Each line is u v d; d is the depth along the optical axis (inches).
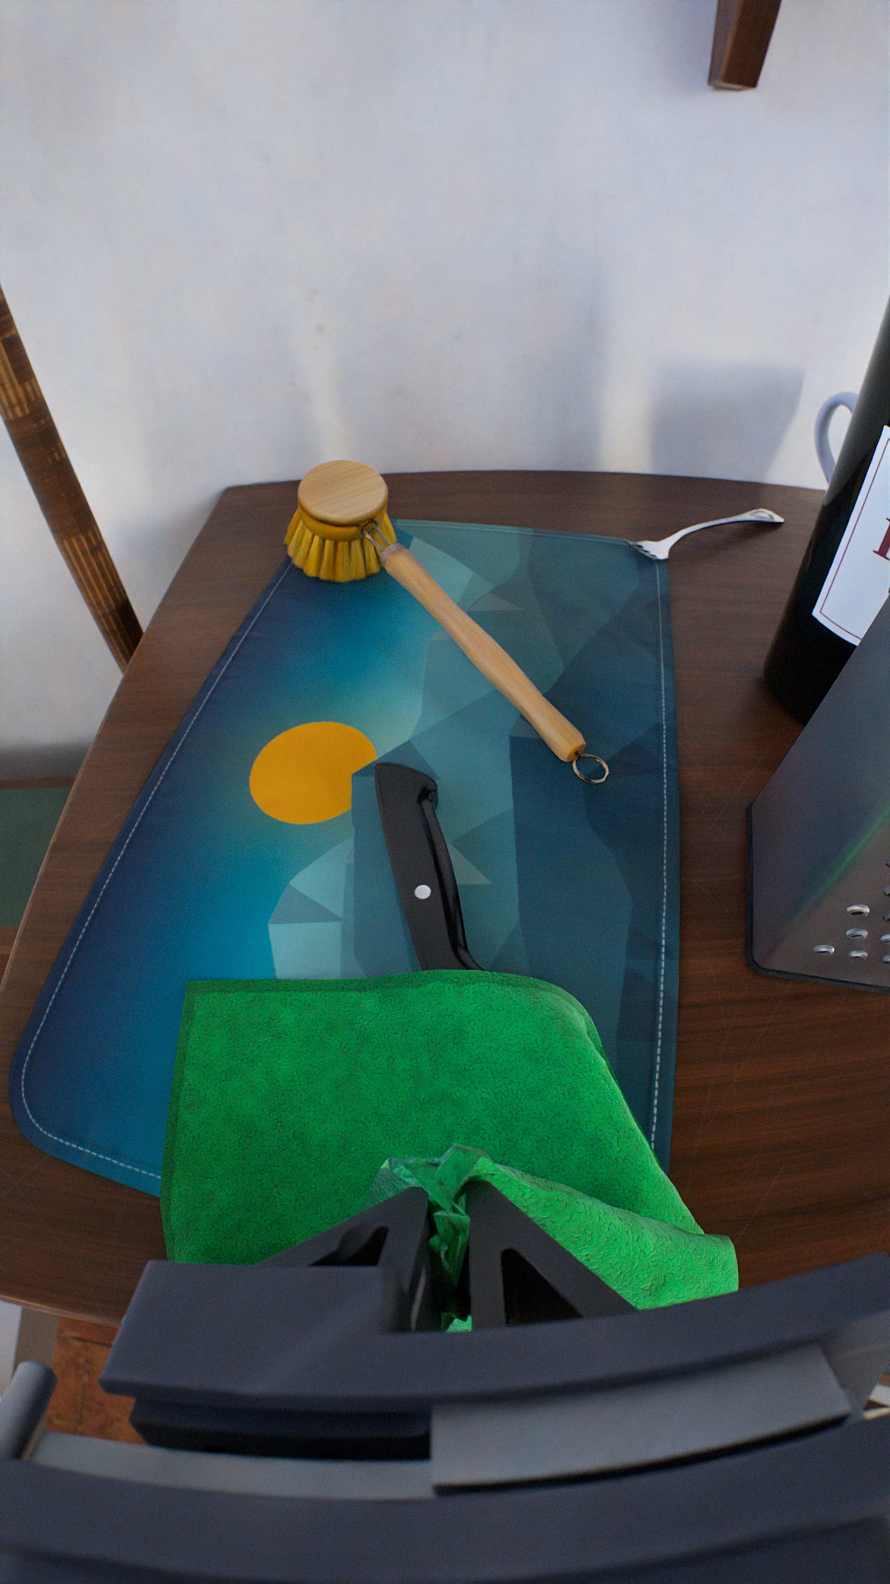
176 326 13.33
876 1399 19.78
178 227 11.36
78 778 10.57
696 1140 7.10
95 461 16.09
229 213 11.28
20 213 10.35
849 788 6.51
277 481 17.32
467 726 11.00
